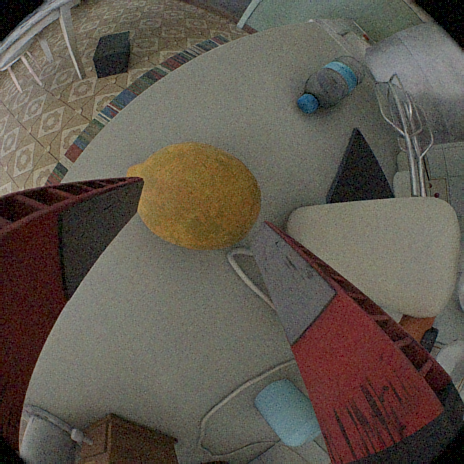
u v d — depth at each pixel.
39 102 0.537
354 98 0.258
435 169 0.295
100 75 0.675
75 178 0.123
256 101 0.179
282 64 0.190
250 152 0.181
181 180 0.093
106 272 0.140
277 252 0.075
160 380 0.161
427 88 0.090
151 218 0.103
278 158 0.193
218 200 0.099
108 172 0.135
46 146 0.645
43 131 0.613
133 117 0.137
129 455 0.088
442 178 0.265
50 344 0.114
